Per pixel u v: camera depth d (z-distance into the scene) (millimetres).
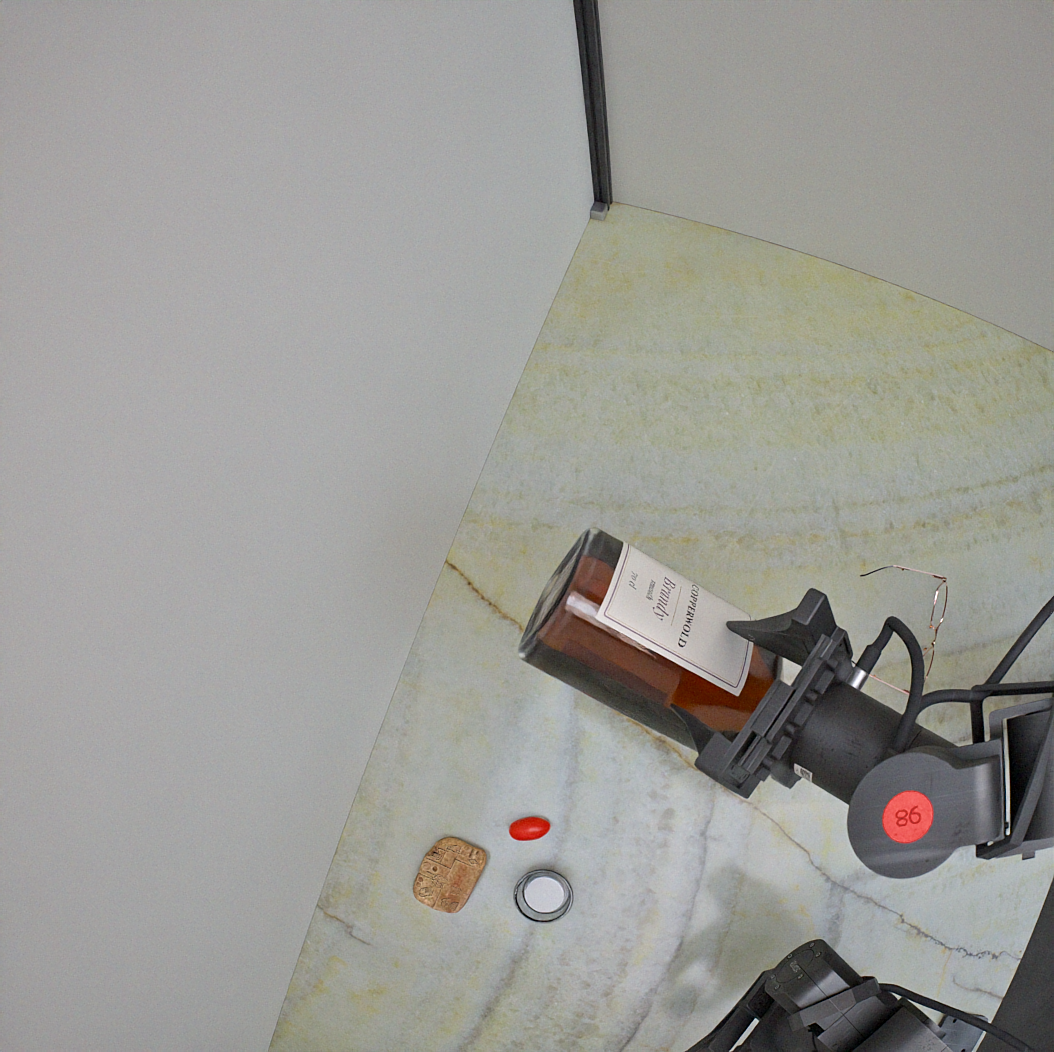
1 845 274
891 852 280
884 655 776
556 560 847
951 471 826
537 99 656
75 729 329
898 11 506
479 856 744
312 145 376
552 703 803
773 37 611
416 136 480
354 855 774
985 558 791
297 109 348
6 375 235
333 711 672
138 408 324
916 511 817
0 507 251
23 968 287
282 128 344
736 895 721
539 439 890
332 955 740
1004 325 864
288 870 659
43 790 307
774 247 937
